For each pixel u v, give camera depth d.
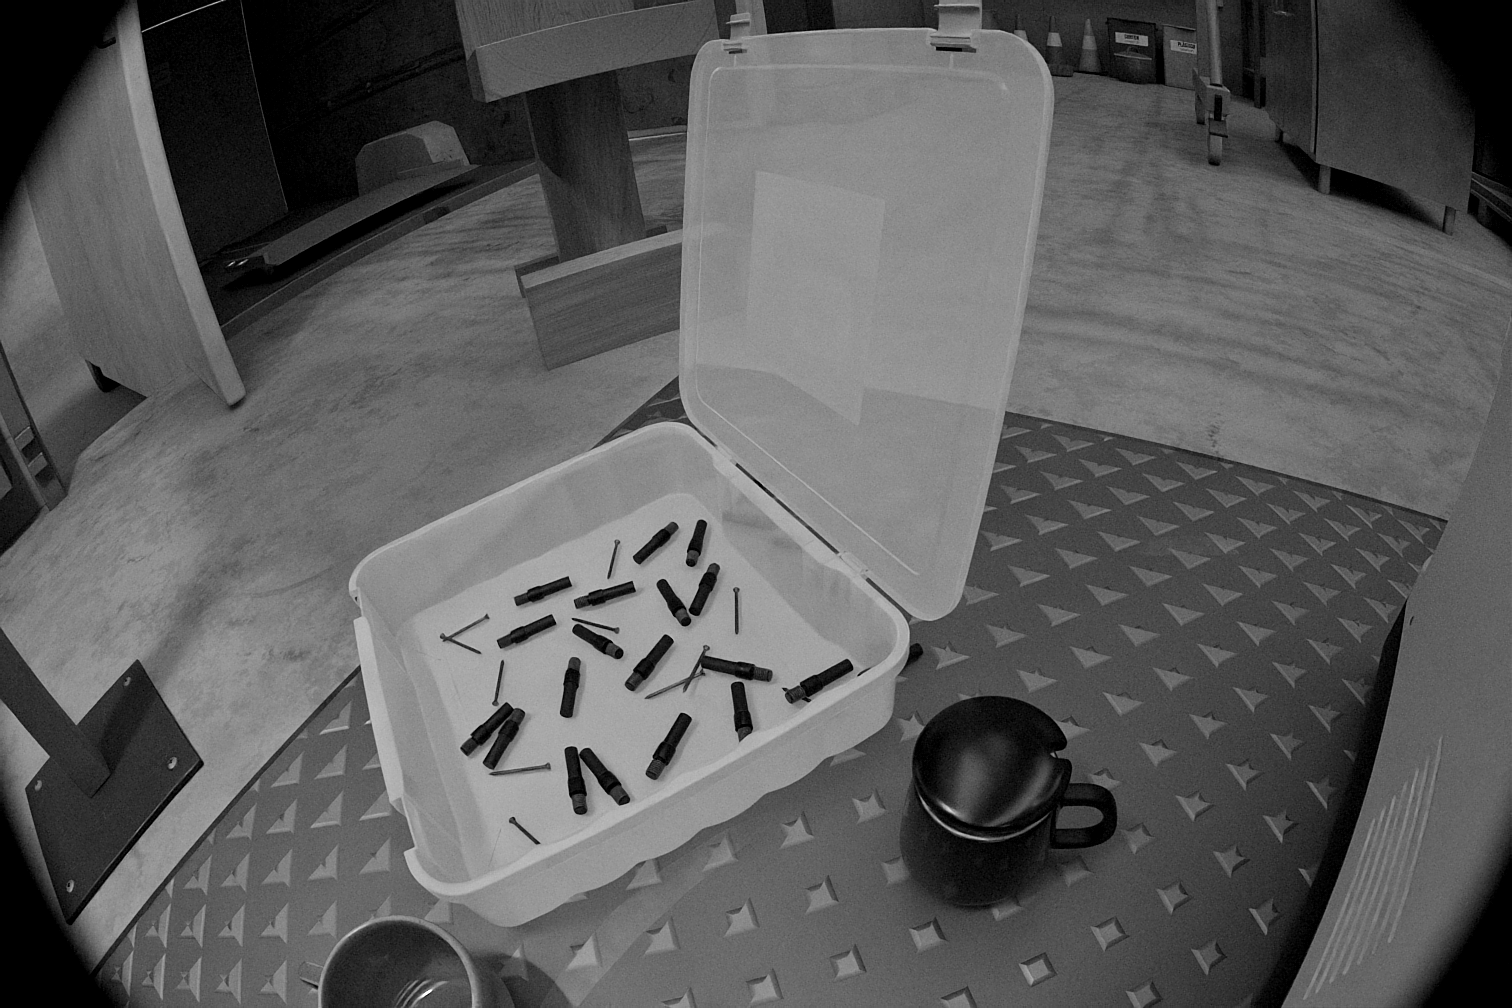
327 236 2.130
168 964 0.338
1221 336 0.895
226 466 0.979
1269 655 0.479
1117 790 0.424
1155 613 0.537
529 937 0.392
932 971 0.353
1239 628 0.507
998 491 0.685
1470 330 0.885
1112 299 1.012
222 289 2.364
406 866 0.434
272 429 1.053
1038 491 0.677
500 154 3.006
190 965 0.343
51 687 0.593
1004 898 0.366
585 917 0.403
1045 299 1.026
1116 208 1.405
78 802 0.446
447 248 1.788
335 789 0.489
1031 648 0.533
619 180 0.977
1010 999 0.329
